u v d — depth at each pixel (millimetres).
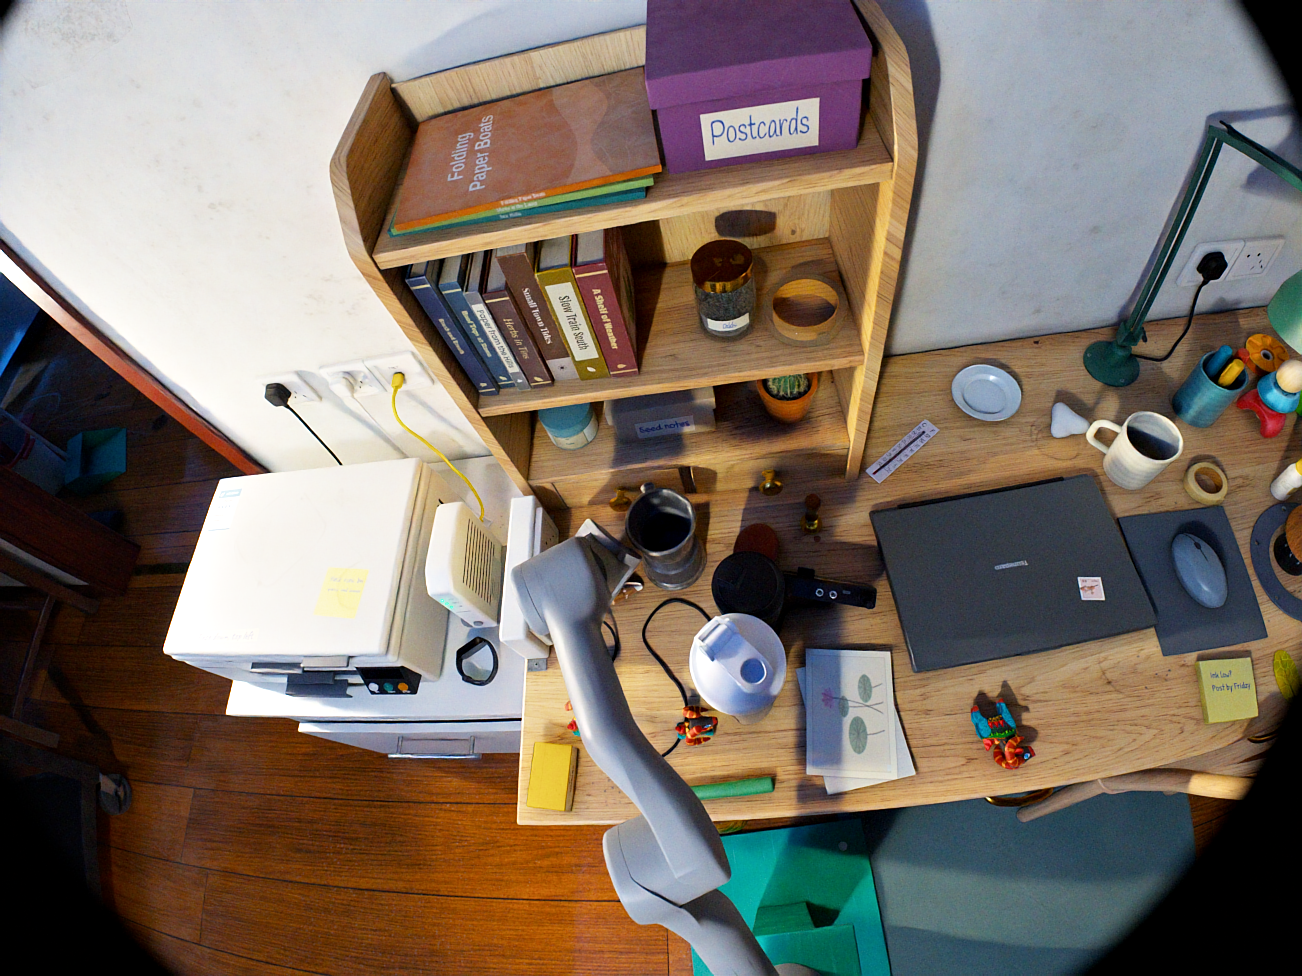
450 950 1268
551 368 747
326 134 694
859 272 673
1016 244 845
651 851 401
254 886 1405
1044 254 859
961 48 624
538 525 880
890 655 781
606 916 1262
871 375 721
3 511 1607
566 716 820
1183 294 922
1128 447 777
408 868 1383
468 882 1346
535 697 841
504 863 1358
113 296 883
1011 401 928
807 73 460
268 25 589
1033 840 1170
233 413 1139
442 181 574
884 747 715
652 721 796
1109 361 921
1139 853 1093
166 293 884
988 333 998
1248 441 818
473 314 670
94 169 705
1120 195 772
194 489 2194
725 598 733
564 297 644
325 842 1445
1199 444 836
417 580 996
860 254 657
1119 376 916
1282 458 790
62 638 1938
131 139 678
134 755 1656
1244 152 566
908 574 814
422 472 1064
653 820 401
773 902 1207
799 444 863
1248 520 759
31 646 1717
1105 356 928
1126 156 723
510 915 1293
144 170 714
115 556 1982
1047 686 718
